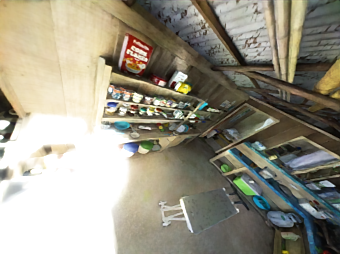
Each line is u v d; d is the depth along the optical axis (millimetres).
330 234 1633
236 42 921
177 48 993
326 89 803
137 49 780
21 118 911
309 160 2358
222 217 1154
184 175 2414
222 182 2767
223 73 1813
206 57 1364
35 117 1050
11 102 792
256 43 876
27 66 729
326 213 1903
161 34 847
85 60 828
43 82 839
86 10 630
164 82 1070
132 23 725
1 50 629
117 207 1463
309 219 1878
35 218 675
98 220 782
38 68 759
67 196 816
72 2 588
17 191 464
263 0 396
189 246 1458
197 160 3057
